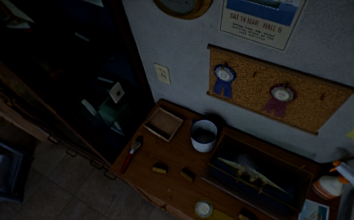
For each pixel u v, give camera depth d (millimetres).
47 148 2006
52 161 1937
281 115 814
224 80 815
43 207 1742
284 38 580
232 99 888
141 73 1049
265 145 1010
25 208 1750
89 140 906
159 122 1114
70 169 1886
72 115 771
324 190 833
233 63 730
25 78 581
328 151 870
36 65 591
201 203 897
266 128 953
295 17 526
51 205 1745
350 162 857
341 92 617
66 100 723
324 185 820
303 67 628
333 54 556
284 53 622
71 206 1729
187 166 990
